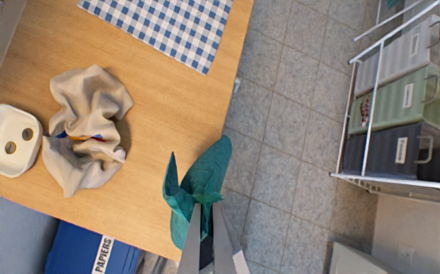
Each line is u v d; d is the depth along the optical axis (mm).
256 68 1455
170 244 432
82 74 389
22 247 725
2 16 434
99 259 805
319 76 1510
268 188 1382
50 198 413
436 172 1045
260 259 1330
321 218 1407
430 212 1068
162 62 467
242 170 1372
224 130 1383
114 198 427
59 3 452
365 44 1585
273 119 1433
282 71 1477
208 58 477
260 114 1425
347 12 1593
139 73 459
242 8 505
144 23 467
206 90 474
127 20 462
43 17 445
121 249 819
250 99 1427
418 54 1008
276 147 1416
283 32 1509
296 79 1485
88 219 418
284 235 1364
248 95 1428
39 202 410
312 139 1455
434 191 932
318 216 1405
